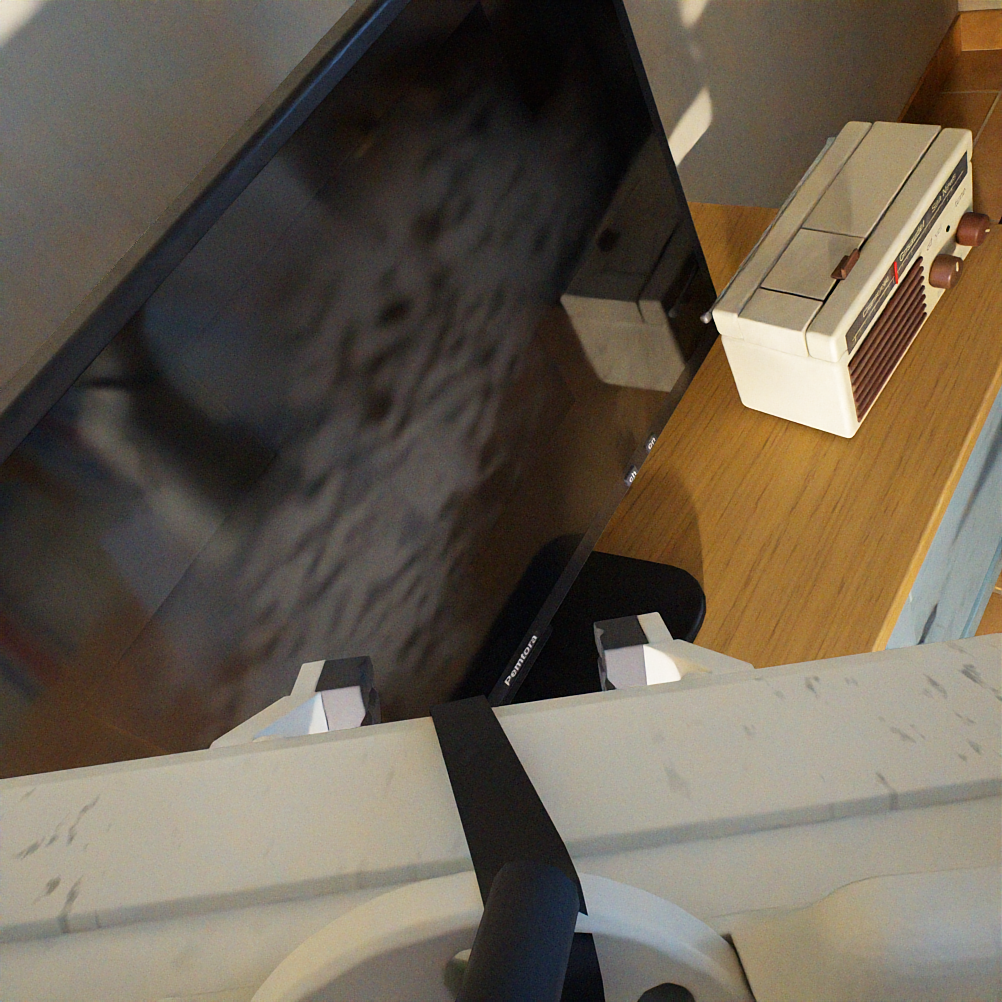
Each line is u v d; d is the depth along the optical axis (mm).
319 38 665
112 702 419
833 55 1338
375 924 85
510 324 572
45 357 364
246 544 455
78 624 396
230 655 466
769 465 779
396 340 499
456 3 471
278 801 128
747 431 809
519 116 530
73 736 408
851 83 1413
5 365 554
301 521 479
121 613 411
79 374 368
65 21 531
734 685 141
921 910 80
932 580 809
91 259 578
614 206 627
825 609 685
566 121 564
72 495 379
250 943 105
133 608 415
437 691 612
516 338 580
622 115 607
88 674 406
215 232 398
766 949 89
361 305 474
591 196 603
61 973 105
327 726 180
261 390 439
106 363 375
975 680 134
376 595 540
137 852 121
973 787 112
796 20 1222
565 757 129
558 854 89
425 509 554
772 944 89
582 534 706
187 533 427
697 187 1134
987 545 987
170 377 400
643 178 645
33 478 364
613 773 124
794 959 86
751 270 732
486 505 601
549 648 752
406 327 503
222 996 95
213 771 138
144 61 572
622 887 89
